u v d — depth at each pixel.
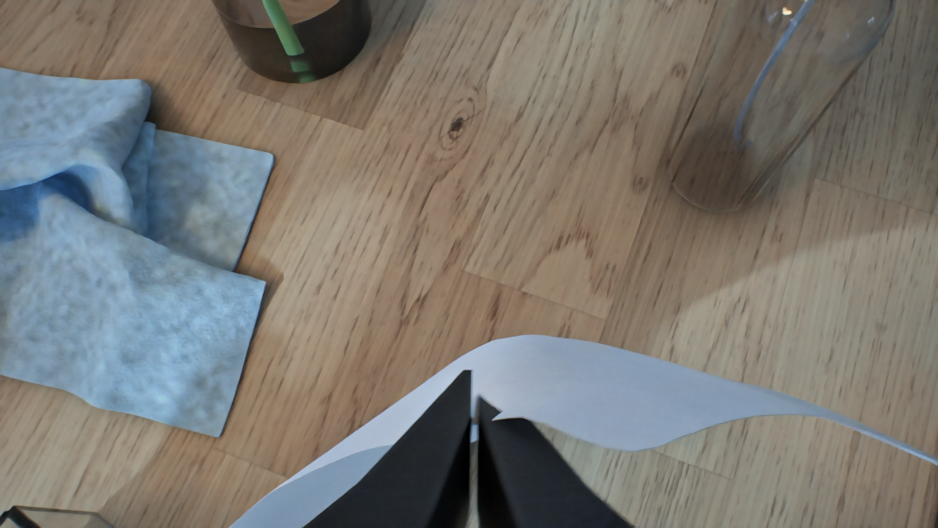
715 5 0.508
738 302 0.442
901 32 0.498
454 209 0.465
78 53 0.508
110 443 0.425
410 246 0.458
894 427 0.418
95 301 0.429
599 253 0.454
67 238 0.435
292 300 0.449
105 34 0.512
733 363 0.431
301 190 0.472
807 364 0.430
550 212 0.463
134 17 0.516
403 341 0.440
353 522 0.082
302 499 0.247
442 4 0.513
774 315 0.439
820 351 0.432
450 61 0.499
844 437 0.417
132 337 0.418
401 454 0.096
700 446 0.417
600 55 0.497
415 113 0.487
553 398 0.108
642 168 0.471
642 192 0.466
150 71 0.502
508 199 0.466
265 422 0.427
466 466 0.109
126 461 0.422
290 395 0.431
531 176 0.471
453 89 0.492
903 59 0.491
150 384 0.425
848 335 0.434
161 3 0.519
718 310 0.441
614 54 0.497
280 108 0.491
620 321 0.440
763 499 0.407
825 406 0.422
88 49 0.508
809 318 0.438
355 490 0.088
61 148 0.416
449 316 0.444
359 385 0.432
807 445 0.416
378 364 0.436
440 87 0.493
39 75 0.499
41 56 0.508
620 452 0.417
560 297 0.446
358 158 0.478
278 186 0.473
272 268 0.456
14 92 0.495
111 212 0.431
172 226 0.462
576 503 0.086
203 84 0.498
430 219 0.463
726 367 0.430
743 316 0.439
